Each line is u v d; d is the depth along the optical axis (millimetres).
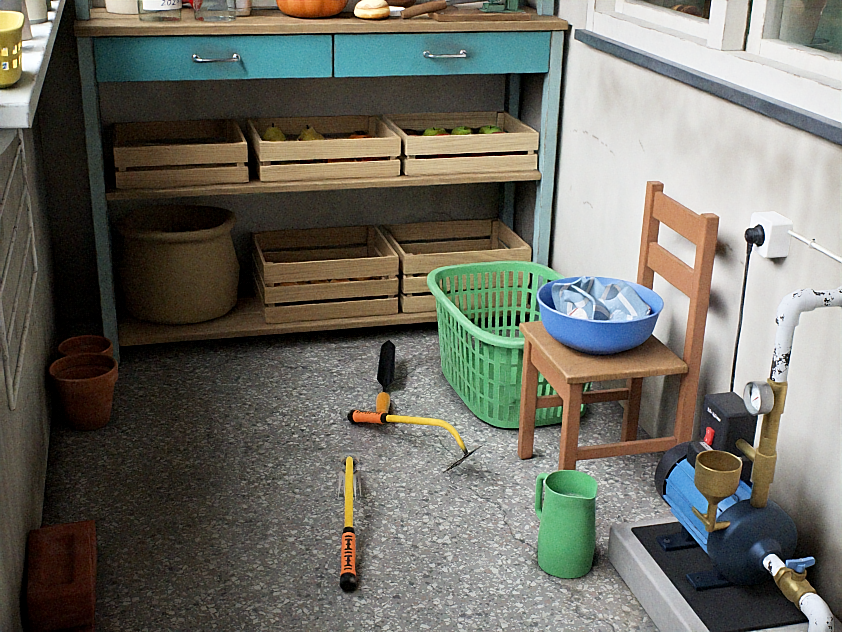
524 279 2970
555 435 2604
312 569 2090
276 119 3083
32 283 2249
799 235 1954
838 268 1860
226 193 2812
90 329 3120
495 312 2988
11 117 1336
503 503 2322
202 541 2167
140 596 2002
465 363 2663
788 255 2000
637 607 2005
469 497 2341
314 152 2854
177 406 2696
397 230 3296
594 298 2207
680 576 1953
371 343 3073
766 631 1830
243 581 2051
